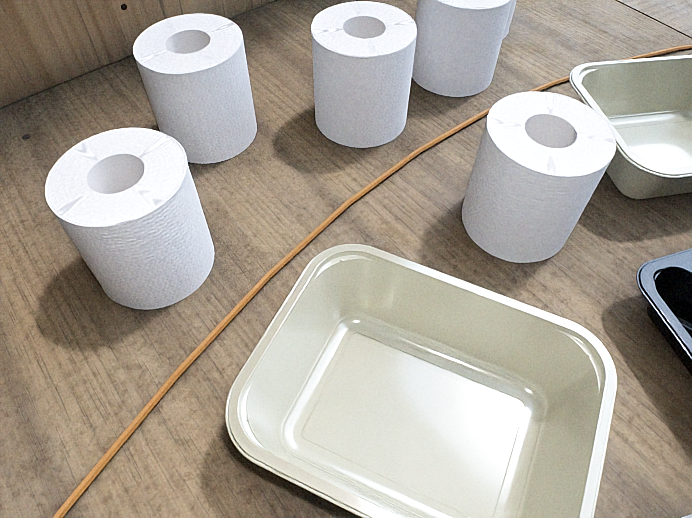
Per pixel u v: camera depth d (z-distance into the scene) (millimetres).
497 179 393
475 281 433
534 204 387
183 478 338
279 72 607
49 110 565
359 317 407
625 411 367
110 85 591
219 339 399
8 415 361
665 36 670
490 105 573
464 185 499
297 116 559
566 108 406
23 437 352
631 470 342
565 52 640
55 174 358
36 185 496
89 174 360
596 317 413
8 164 513
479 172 415
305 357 369
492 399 370
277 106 569
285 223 469
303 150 527
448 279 357
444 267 442
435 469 341
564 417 335
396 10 492
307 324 364
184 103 454
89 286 427
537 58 631
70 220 333
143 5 596
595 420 301
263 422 326
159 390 368
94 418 361
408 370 384
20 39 535
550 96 415
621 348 397
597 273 439
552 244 429
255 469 342
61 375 380
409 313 386
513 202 395
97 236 338
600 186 501
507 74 609
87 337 399
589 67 515
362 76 461
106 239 341
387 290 382
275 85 591
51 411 363
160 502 329
